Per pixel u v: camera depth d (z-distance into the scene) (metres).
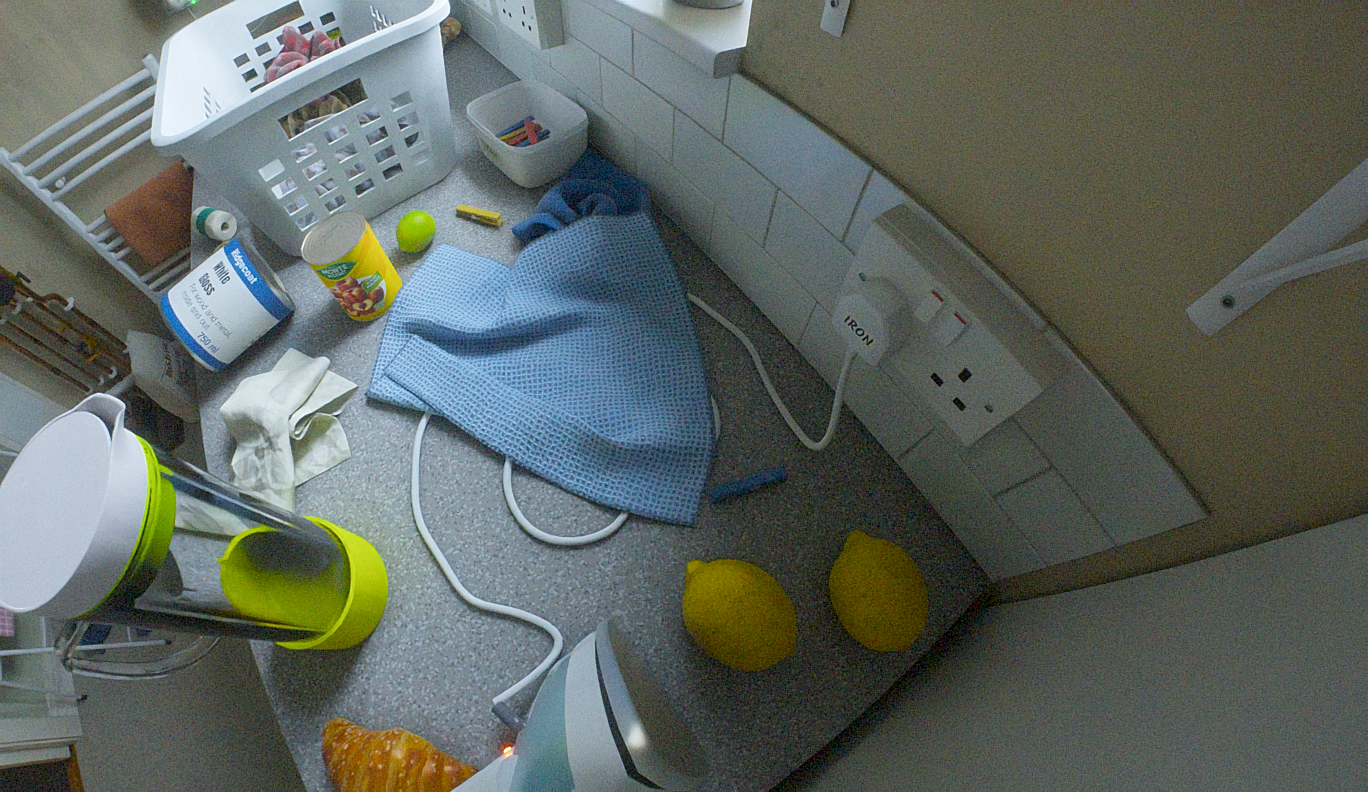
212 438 0.438
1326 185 0.101
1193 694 0.138
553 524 0.419
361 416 0.458
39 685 0.831
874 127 0.287
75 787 0.797
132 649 1.024
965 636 0.393
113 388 1.270
